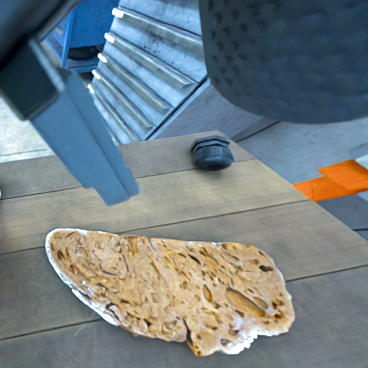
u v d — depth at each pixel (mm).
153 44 691
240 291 107
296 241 135
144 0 702
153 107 737
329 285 117
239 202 157
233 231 142
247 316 99
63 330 110
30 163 199
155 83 709
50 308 117
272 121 763
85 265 123
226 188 166
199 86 586
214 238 139
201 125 741
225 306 103
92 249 128
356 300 112
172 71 623
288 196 158
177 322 100
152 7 672
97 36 1539
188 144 205
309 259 127
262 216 148
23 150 1319
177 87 592
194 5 530
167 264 120
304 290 116
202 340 95
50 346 106
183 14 565
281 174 760
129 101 877
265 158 802
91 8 1352
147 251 126
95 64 1761
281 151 750
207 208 155
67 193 172
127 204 161
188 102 605
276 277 109
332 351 99
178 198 162
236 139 896
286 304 100
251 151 846
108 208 160
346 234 136
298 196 158
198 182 172
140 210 157
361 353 98
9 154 1303
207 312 103
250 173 175
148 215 154
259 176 173
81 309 116
